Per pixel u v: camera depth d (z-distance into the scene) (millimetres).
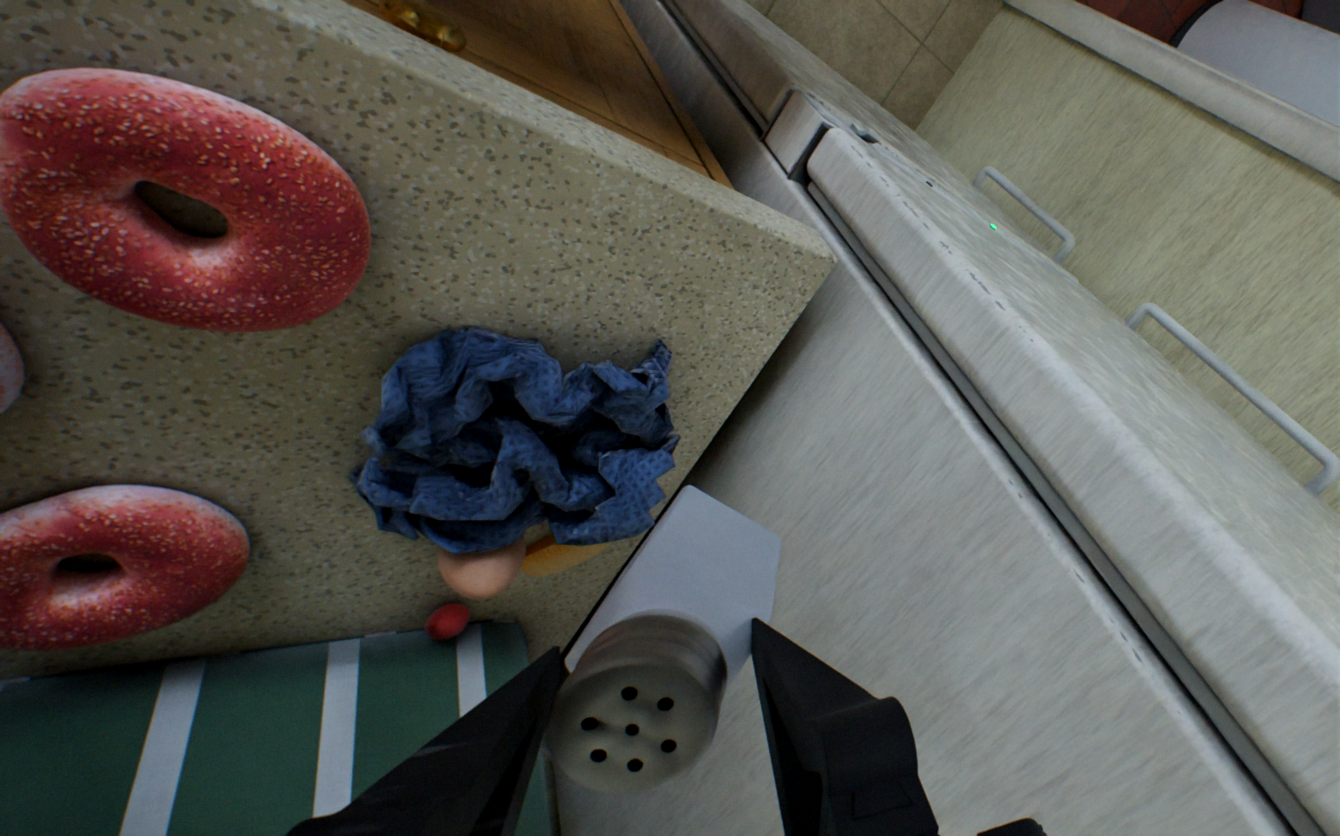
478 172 260
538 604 465
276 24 203
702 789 417
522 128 257
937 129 1371
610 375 324
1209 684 244
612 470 354
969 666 307
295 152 213
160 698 322
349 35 216
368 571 366
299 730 343
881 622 348
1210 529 255
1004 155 1229
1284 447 810
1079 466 293
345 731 354
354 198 232
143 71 195
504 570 356
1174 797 238
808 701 144
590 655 154
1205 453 392
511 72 392
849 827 114
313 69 214
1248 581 240
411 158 245
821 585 385
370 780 344
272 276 225
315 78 216
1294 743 219
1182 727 242
